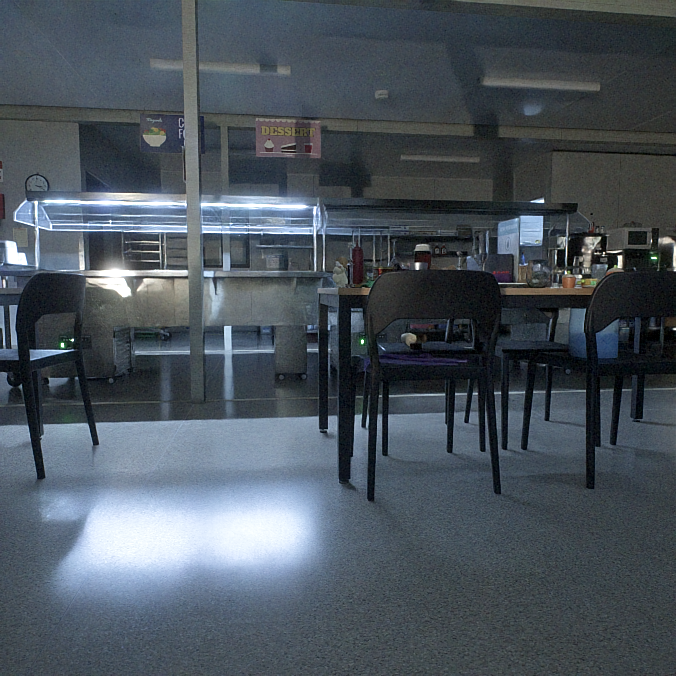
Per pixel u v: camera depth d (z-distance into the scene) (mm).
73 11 3937
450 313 1888
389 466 2285
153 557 1508
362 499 1926
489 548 1562
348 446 2063
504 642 1146
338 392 2049
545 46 4498
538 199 8302
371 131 6472
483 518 1767
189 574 1419
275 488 2031
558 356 2294
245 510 1829
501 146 7648
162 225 9227
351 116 6326
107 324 4184
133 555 1519
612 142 6925
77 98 5734
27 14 3982
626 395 3819
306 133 6019
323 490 2011
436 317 1884
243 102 5853
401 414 3234
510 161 8538
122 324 4198
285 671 1059
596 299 1994
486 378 1981
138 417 3152
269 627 1197
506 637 1163
